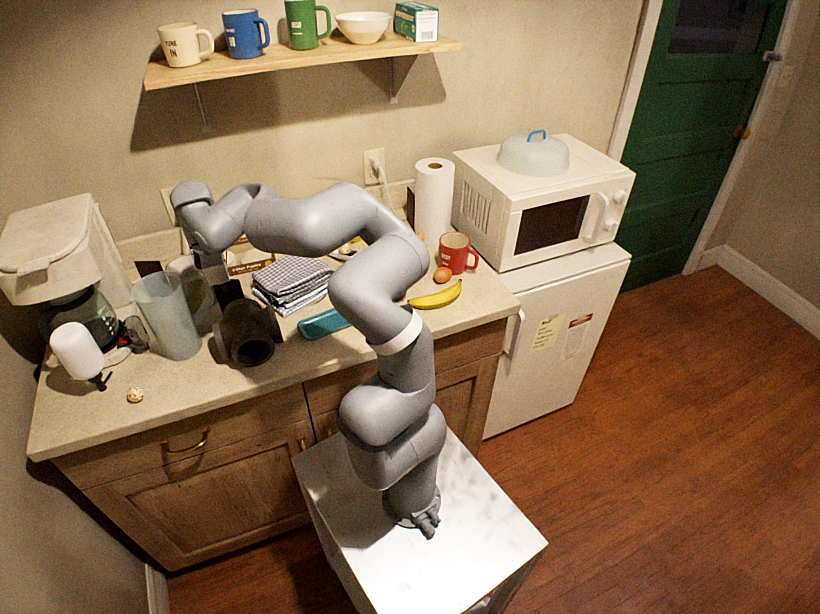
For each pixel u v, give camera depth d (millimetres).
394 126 1383
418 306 1131
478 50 1333
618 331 2352
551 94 1535
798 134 2128
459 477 989
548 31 1379
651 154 1938
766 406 1966
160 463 1033
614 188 1308
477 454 1700
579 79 1540
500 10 1278
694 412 1957
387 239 639
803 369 2127
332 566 1442
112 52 968
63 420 886
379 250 614
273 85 1170
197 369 999
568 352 1645
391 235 649
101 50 956
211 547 1371
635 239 2310
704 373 2127
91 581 989
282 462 1233
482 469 1003
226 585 1439
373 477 685
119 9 921
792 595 1333
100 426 879
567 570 1478
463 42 1300
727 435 1859
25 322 1068
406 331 580
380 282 585
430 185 1240
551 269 1374
